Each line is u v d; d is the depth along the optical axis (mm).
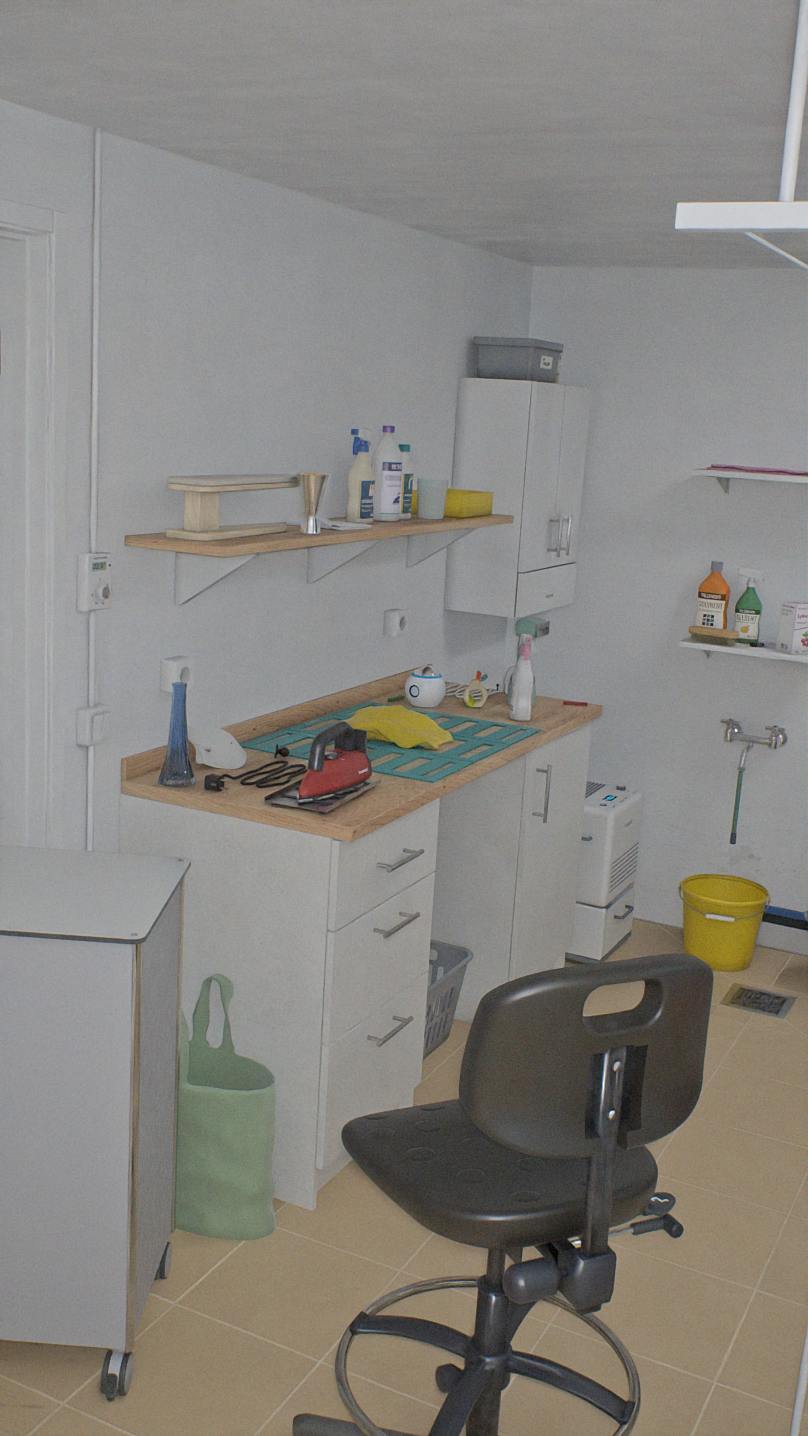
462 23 1870
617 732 5005
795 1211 3247
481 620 4911
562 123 2470
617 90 2198
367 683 4182
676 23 1810
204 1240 2999
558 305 4846
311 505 3343
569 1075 1830
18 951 2355
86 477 2920
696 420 4699
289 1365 2626
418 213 3723
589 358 4828
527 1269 1901
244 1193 2992
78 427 2875
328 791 3087
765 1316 2856
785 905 4834
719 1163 3438
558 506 4662
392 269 3964
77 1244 2466
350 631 4057
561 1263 1954
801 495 4586
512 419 4393
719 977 4597
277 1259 2948
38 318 2755
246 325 3360
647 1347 2739
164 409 3122
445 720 3979
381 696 4255
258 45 2052
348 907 3024
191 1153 2993
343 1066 3119
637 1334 2776
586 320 4811
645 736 4961
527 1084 1821
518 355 4397
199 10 1884
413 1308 2814
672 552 4809
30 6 1915
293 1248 2990
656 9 1754
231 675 3527
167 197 3023
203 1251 2960
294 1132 3117
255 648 3610
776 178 2885
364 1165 2086
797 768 4738
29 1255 2475
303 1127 3103
